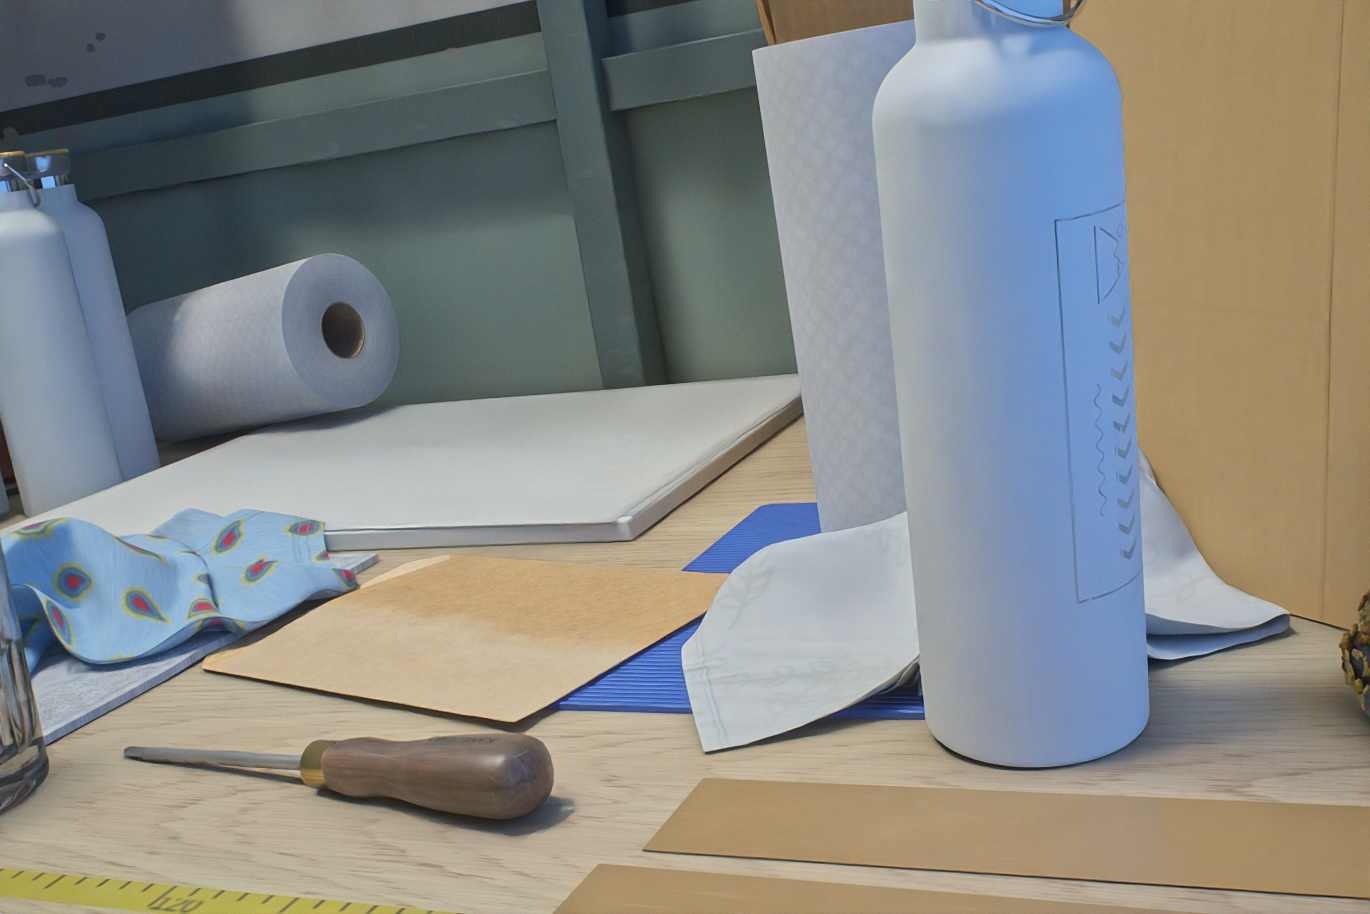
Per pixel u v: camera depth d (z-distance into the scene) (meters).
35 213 1.101
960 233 0.432
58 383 1.104
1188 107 0.579
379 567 0.835
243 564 0.857
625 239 1.187
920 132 0.431
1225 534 0.586
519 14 1.220
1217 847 0.411
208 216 1.403
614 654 0.622
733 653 0.600
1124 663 0.471
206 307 1.243
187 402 1.267
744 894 0.427
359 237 1.340
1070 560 0.454
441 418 1.188
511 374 1.311
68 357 1.108
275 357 1.185
